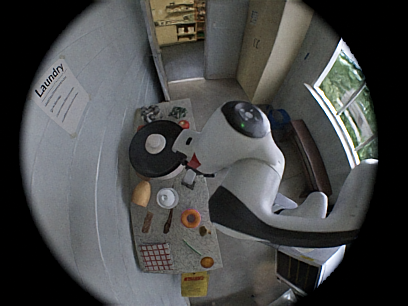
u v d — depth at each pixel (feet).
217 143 0.521
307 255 1.819
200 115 6.380
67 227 0.549
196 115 6.383
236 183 0.517
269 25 2.819
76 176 0.900
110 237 1.135
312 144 3.932
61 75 0.590
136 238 1.618
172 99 6.988
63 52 0.486
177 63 9.177
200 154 0.737
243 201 0.445
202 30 11.652
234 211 0.422
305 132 4.196
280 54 3.627
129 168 2.278
